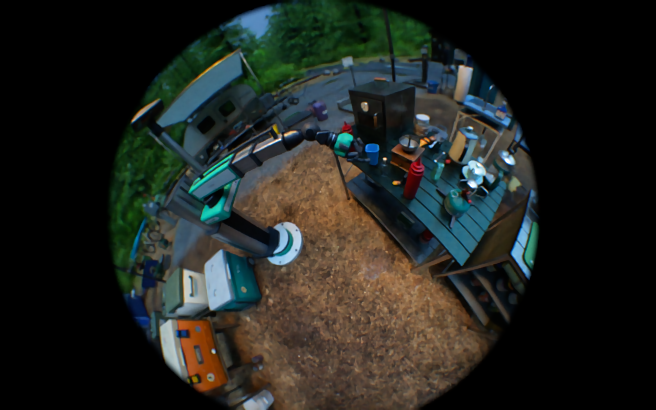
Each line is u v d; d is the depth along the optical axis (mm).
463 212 384
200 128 2821
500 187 370
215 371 529
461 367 397
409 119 669
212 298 910
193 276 1013
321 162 1912
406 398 428
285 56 16682
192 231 2408
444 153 564
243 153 493
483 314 446
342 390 620
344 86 3721
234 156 510
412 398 409
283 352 916
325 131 434
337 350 834
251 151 469
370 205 1078
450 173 512
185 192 611
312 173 1857
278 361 874
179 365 344
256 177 2311
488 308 443
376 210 1042
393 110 573
